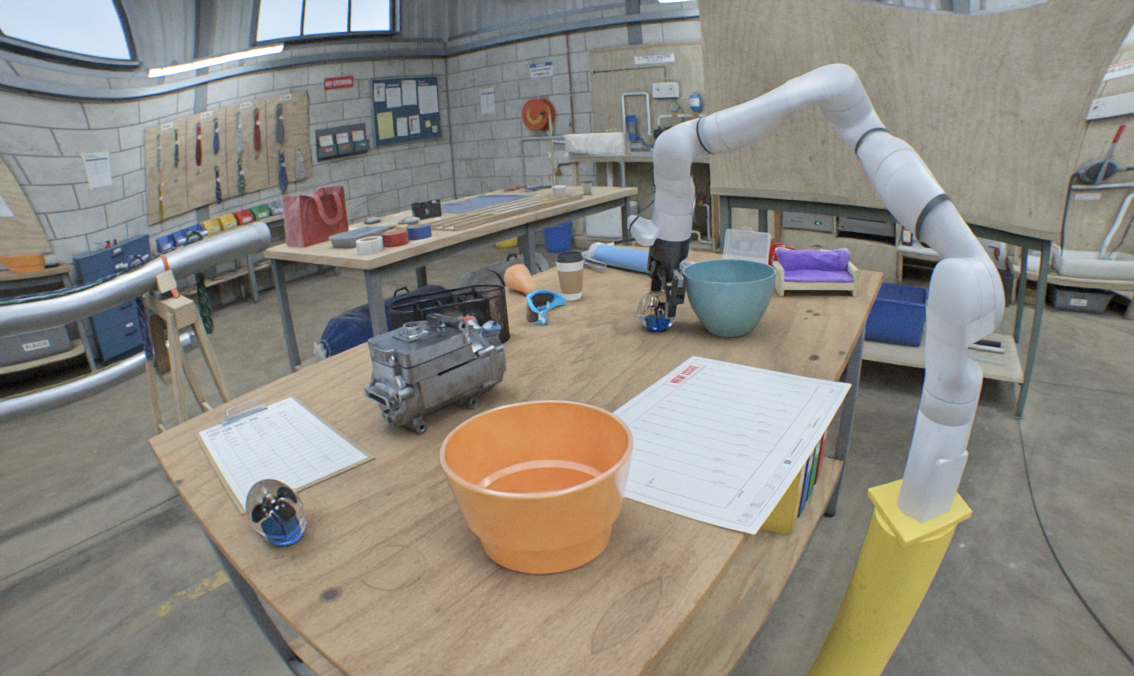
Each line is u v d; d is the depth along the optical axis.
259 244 2.051
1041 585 1.136
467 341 0.874
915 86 1.931
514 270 1.518
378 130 6.173
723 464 0.727
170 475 0.697
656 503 0.663
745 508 0.632
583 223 6.382
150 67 3.236
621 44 5.486
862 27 1.978
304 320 4.226
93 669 1.100
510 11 6.308
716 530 0.604
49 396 1.584
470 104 6.776
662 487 0.693
